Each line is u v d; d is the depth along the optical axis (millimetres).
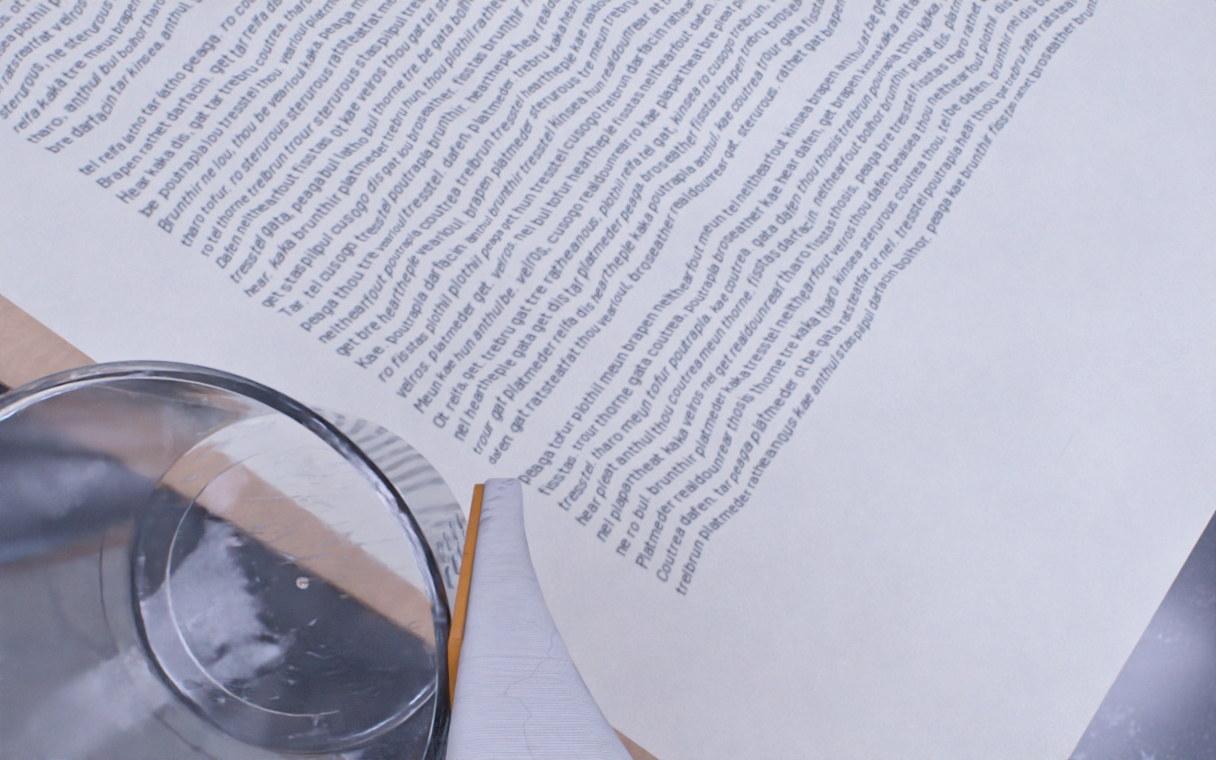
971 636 309
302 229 310
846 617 306
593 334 313
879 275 325
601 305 315
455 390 307
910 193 330
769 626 304
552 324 313
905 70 337
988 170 334
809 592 307
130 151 310
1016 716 307
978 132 336
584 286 316
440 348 308
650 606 302
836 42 336
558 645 135
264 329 305
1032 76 341
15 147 307
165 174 309
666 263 319
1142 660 316
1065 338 327
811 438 314
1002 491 317
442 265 313
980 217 331
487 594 143
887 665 305
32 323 299
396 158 317
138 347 301
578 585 301
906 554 311
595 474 307
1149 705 314
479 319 311
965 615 310
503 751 119
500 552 152
